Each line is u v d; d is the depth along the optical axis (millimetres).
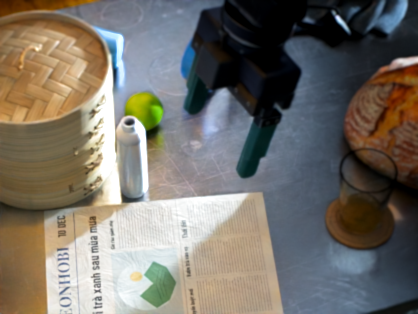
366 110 1580
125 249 1560
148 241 1565
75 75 1510
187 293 1516
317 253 1546
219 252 1549
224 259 1543
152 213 1591
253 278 1524
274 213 1587
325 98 1698
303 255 1546
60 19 1584
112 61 1721
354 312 1493
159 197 1612
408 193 1593
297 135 1661
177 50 1767
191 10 1815
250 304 1502
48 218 1596
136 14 1816
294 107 1691
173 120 1689
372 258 1537
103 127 1557
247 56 1099
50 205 1604
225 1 1099
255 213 1581
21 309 1524
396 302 1497
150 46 1775
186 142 1664
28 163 1533
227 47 1117
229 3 1107
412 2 1804
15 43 1544
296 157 1639
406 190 1596
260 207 1587
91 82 1510
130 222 1585
